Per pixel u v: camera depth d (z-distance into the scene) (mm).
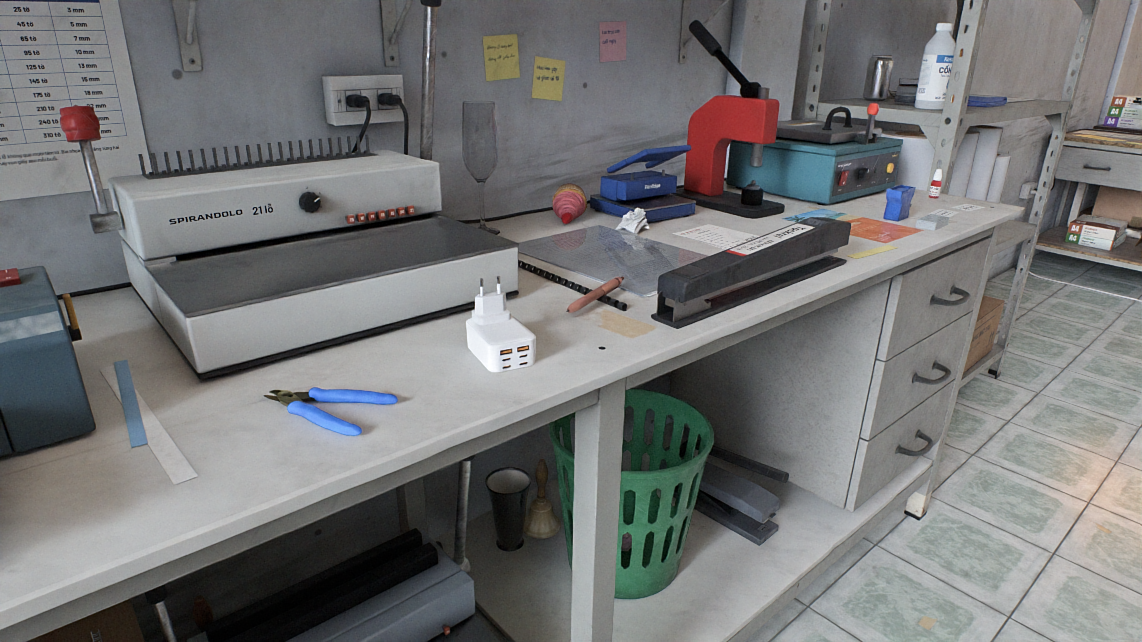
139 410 599
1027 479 1879
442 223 930
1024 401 2299
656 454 1350
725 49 1629
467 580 1056
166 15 886
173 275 715
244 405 613
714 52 1328
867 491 1383
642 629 1159
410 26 1108
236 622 934
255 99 988
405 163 933
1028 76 3028
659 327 796
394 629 977
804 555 1332
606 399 740
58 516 465
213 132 965
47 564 422
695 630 1158
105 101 869
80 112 742
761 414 1481
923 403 1452
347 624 971
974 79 2641
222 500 487
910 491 1585
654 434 1343
